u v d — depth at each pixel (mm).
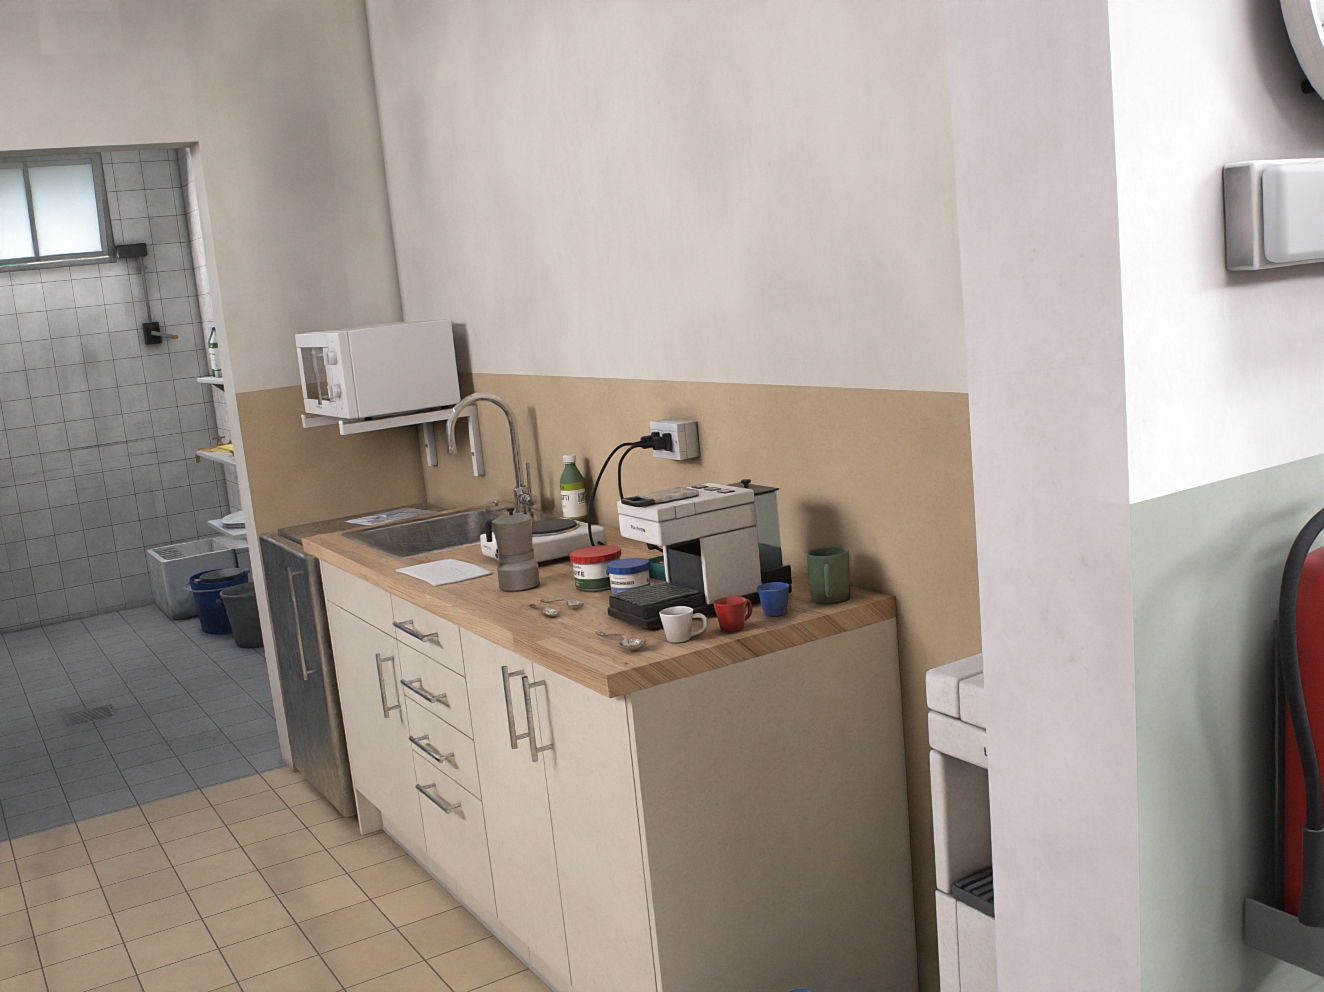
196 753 4653
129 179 6929
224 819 4015
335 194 4247
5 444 6741
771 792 2315
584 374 3342
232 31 4022
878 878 2473
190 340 7184
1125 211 1131
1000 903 1415
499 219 3621
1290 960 1290
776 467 2682
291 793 4184
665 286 2931
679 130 2772
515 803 2678
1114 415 1170
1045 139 1181
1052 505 1253
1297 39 1177
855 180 2316
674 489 2444
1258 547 1283
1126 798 1234
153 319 7070
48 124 3775
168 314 7109
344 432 3781
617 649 2252
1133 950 1257
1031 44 1175
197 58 3976
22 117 3736
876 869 2468
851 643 2377
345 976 3001
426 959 3048
